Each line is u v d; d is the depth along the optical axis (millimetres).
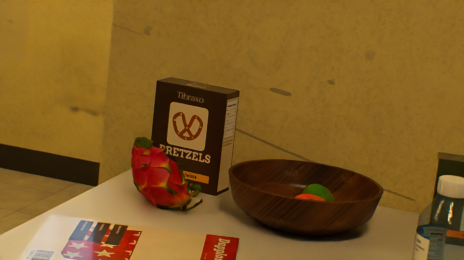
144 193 1740
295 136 1942
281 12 1911
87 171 4547
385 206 1915
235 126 1871
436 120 1863
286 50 1920
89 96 4488
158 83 1866
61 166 4579
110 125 2047
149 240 1580
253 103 1955
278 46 1923
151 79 2006
